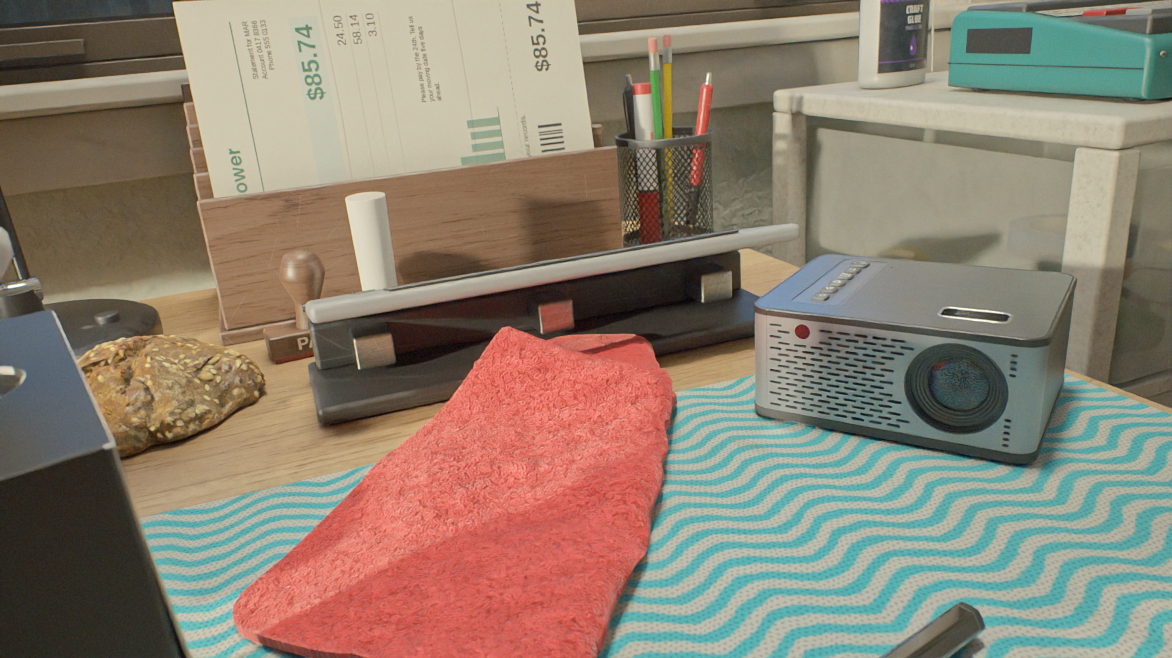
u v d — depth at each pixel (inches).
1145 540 12.38
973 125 24.20
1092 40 22.75
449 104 25.20
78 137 27.06
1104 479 13.98
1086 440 15.20
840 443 15.75
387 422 18.22
